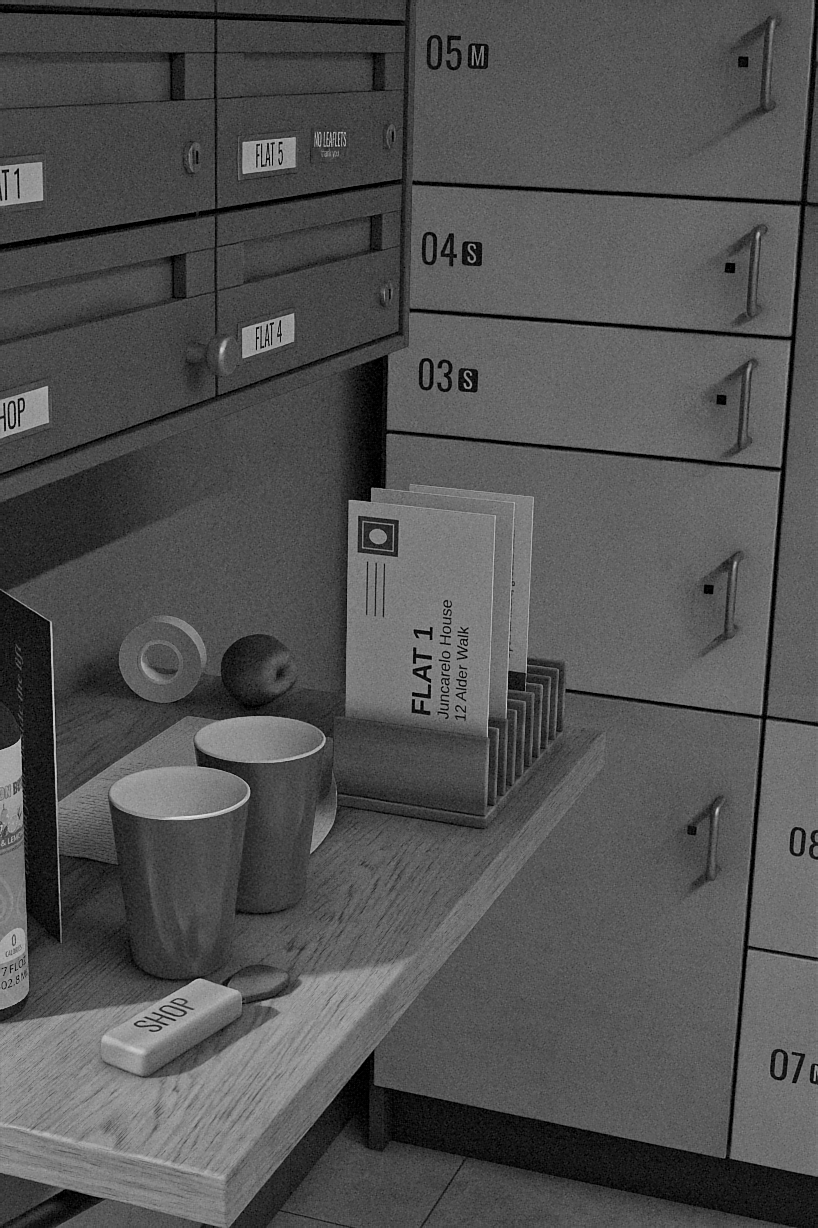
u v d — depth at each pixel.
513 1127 2.415
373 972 1.212
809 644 2.076
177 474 1.853
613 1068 2.288
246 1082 1.081
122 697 1.698
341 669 2.316
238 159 1.269
